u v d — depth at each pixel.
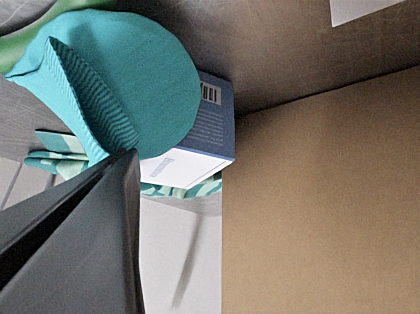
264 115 0.185
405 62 0.142
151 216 0.807
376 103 0.147
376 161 0.135
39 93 0.132
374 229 0.124
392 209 0.124
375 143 0.139
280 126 0.174
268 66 0.148
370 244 0.123
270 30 0.125
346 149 0.146
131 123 0.107
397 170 0.129
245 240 0.156
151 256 0.745
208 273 0.624
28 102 0.188
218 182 0.330
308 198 0.146
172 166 0.146
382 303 0.113
